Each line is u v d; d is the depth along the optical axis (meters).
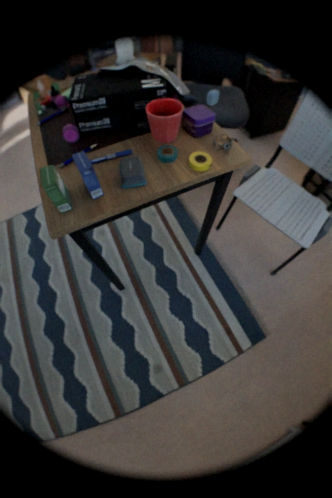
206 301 1.134
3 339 1.052
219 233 1.320
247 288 1.165
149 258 1.250
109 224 1.358
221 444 0.842
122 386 0.962
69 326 1.087
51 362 1.007
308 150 0.848
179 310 1.116
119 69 0.544
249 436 0.850
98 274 1.211
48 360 1.011
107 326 1.087
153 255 1.258
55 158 0.580
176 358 1.015
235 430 0.867
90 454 0.823
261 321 1.083
